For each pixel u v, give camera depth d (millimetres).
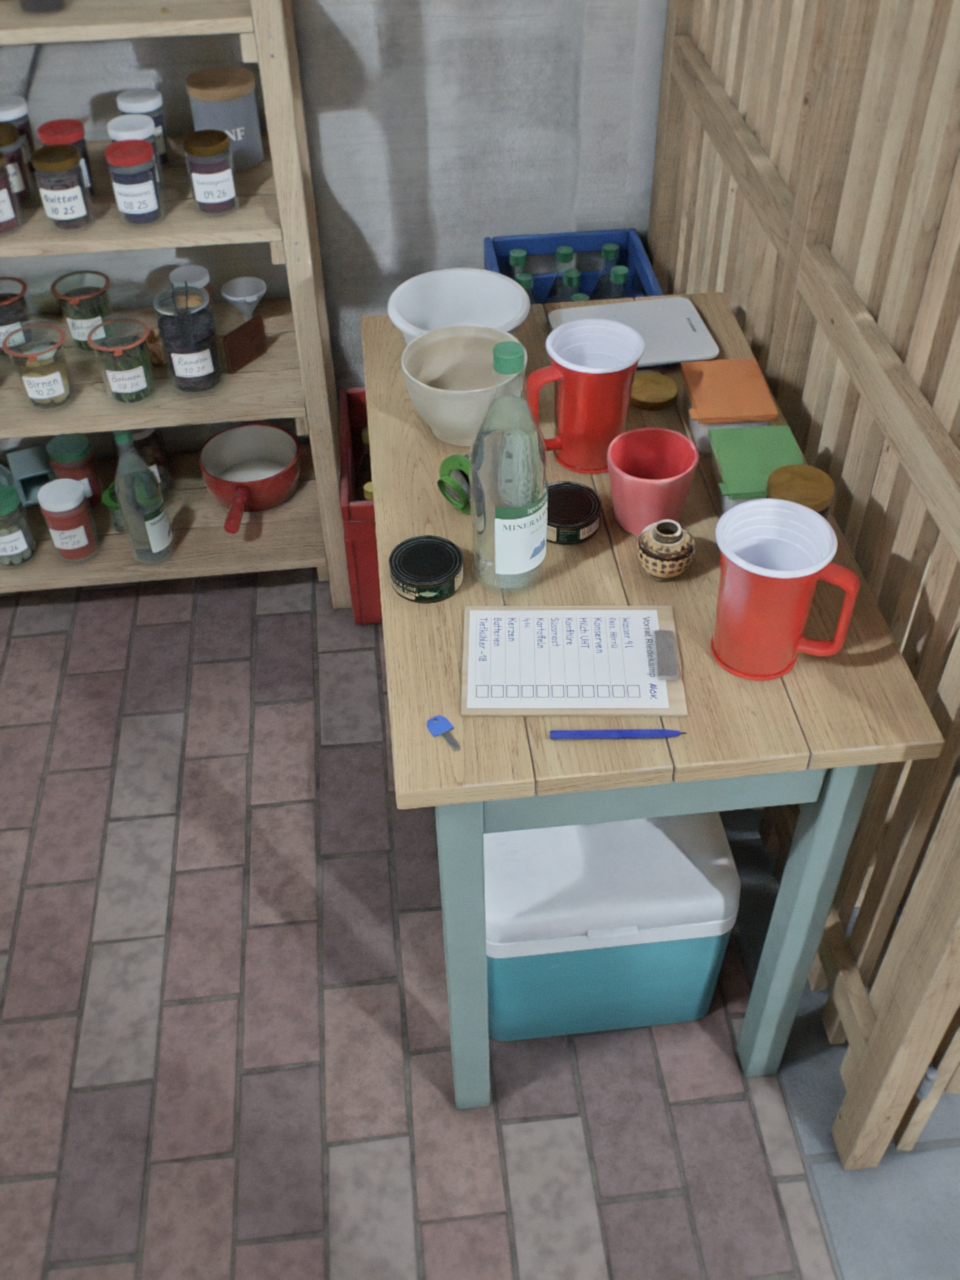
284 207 1962
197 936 2020
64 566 2470
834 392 1587
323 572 2504
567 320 1815
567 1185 1727
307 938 2015
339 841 2152
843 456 1618
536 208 2442
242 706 2383
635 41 2178
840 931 1725
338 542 2451
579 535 1468
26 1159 1763
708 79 1971
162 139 2122
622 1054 1865
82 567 2467
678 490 1431
